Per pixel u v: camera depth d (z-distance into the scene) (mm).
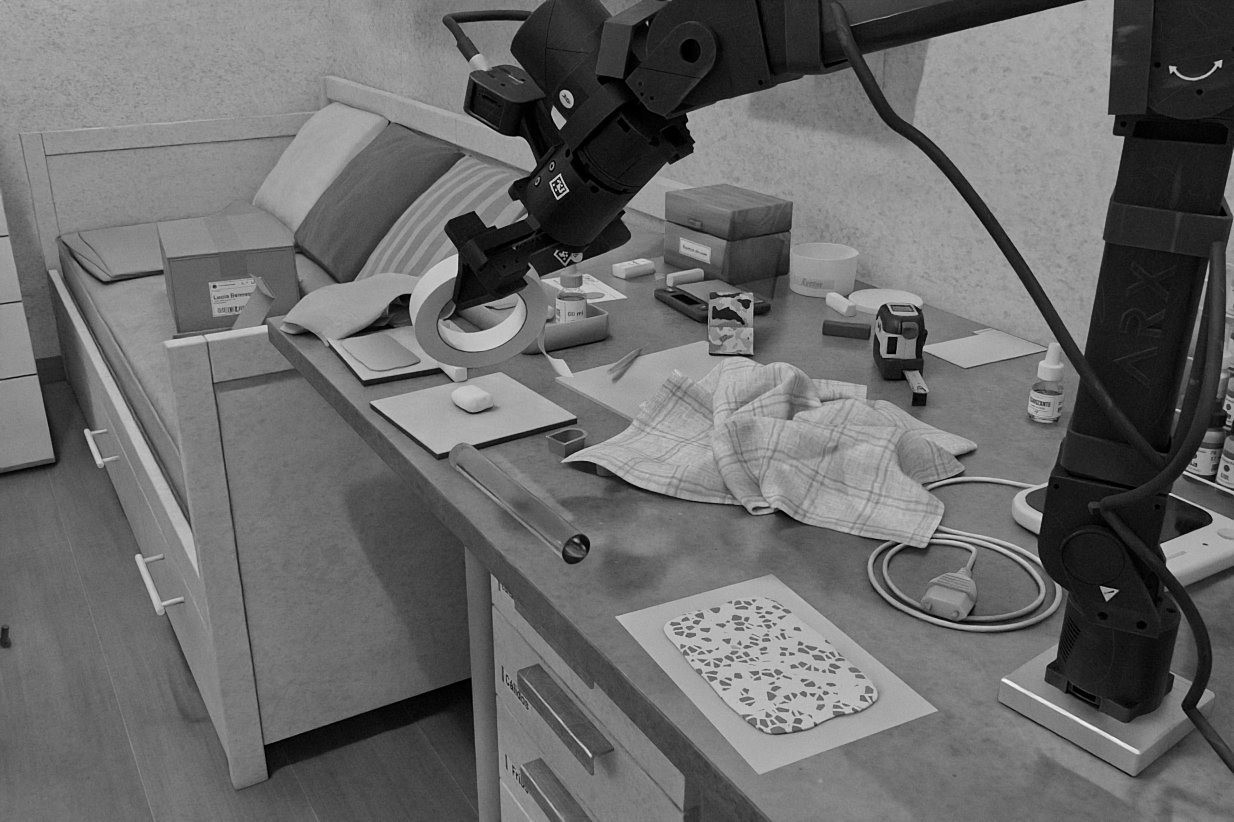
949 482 983
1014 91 1302
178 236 2337
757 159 1732
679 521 922
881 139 1498
